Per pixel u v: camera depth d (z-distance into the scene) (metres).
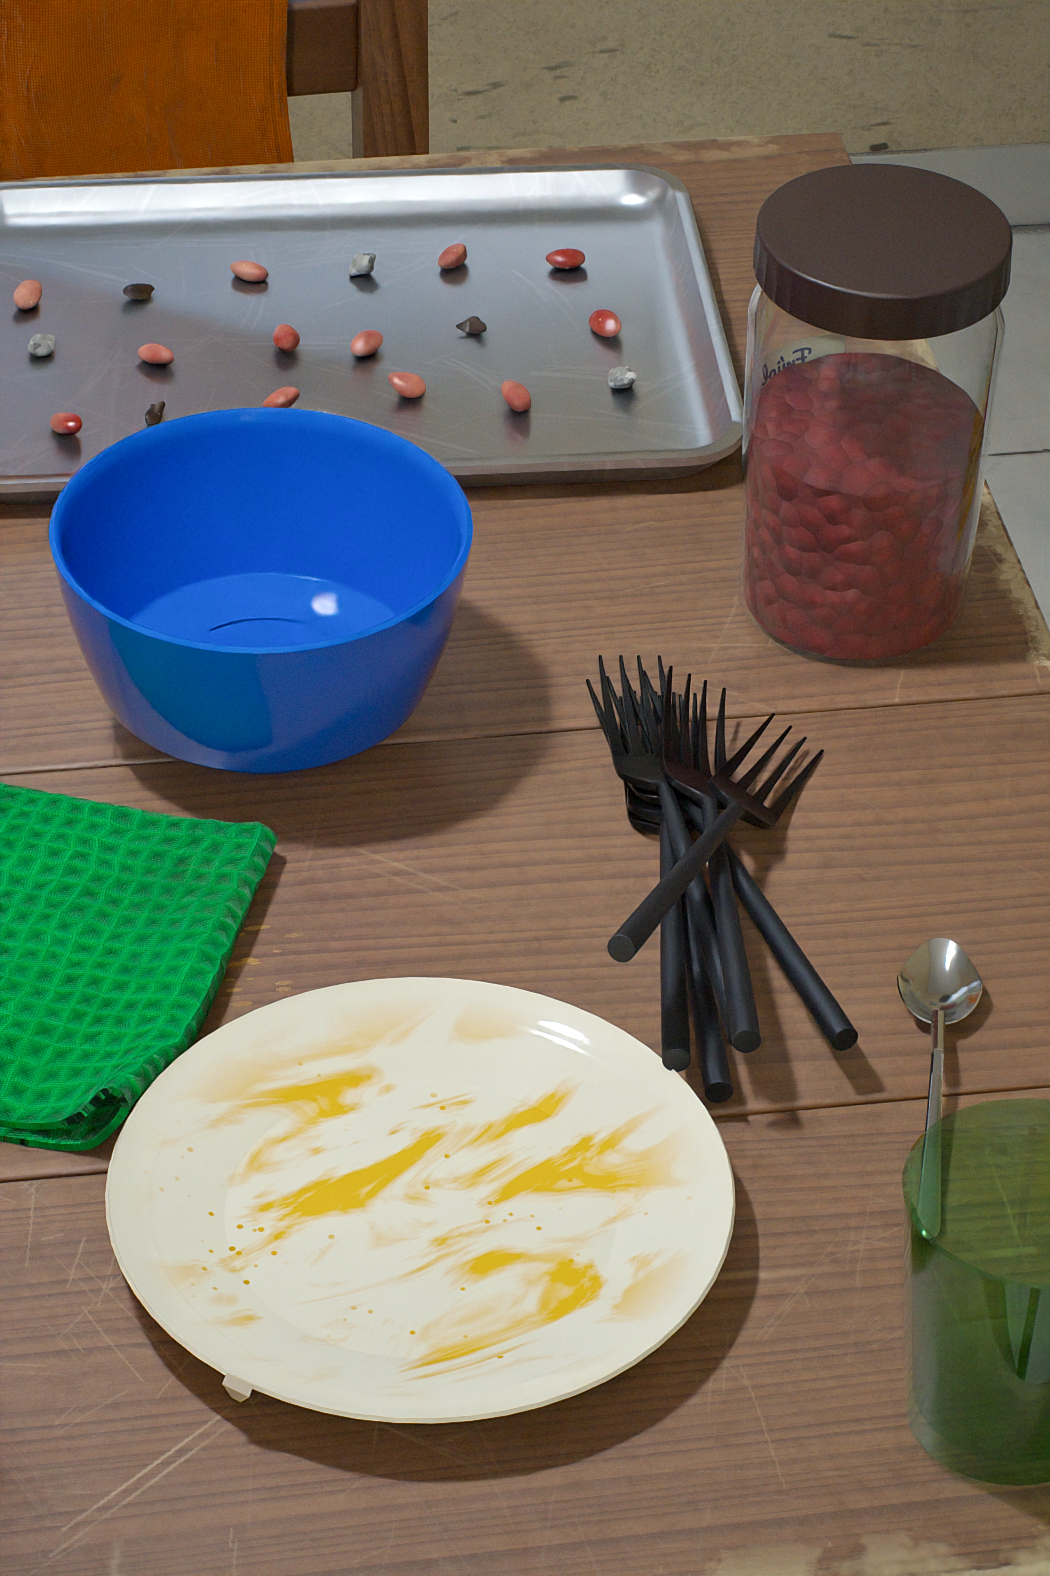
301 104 2.999
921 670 1.473
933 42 3.049
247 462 1.453
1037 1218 1.258
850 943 1.356
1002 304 3.067
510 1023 1.297
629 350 1.625
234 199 1.693
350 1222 1.238
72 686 1.453
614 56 3.014
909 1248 1.247
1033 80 3.083
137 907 1.344
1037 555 2.817
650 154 1.751
